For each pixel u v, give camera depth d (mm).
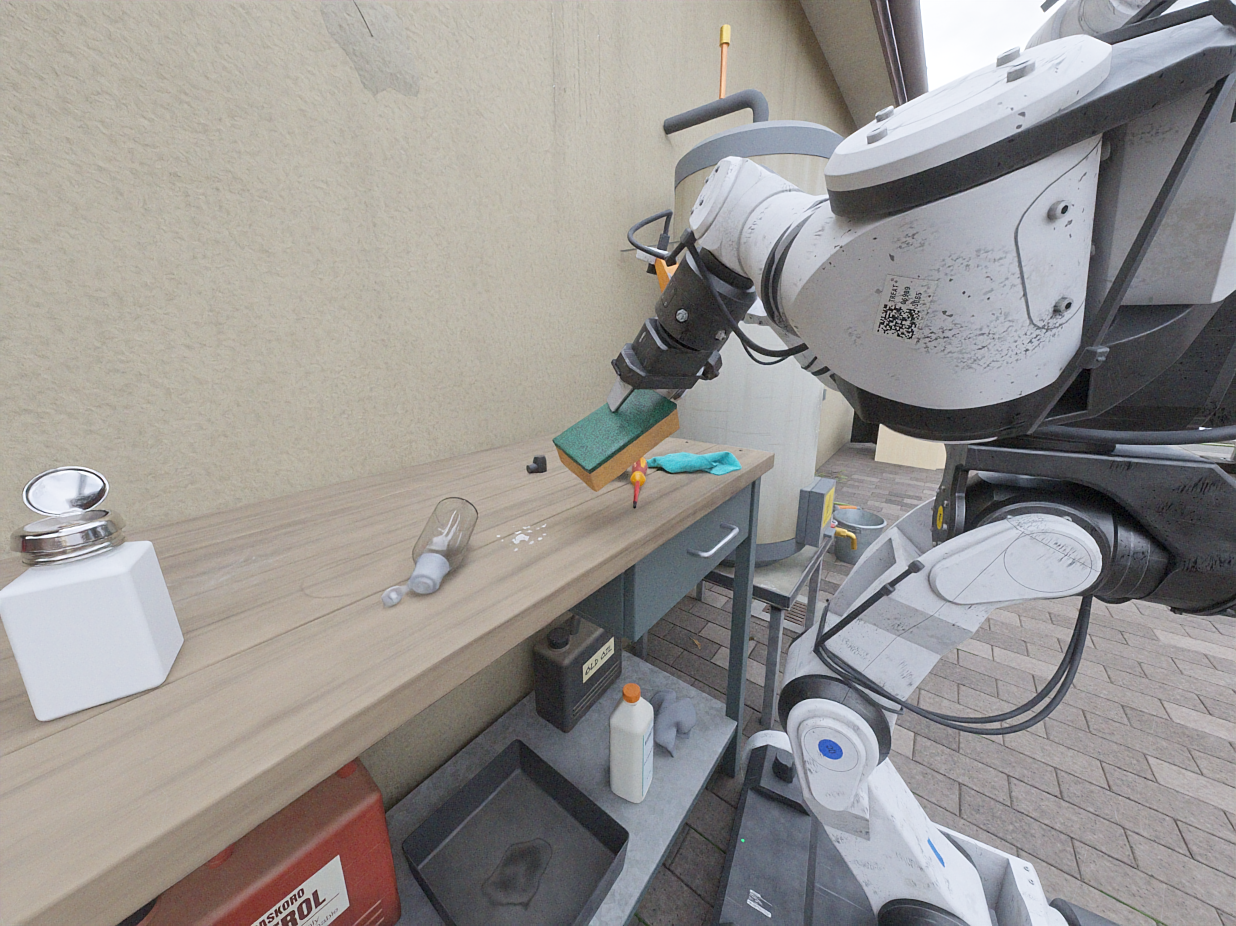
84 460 522
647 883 769
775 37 1891
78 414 514
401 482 737
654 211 1365
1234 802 1064
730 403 1155
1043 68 121
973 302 151
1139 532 421
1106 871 925
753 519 943
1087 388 174
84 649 274
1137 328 151
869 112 3030
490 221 909
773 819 846
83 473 305
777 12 1871
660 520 575
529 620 395
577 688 1038
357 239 718
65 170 483
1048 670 1482
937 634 506
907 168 136
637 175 1273
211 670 315
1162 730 1258
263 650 335
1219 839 986
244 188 600
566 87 1019
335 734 270
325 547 503
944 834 681
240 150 592
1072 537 414
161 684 303
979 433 181
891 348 178
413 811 872
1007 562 442
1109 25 377
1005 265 142
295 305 664
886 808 599
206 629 360
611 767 891
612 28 1111
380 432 790
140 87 517
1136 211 145
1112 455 408
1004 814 1033
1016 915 622
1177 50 114
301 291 667
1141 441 194
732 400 1151
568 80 1021
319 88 651
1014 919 626
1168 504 397
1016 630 1686
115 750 254
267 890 543
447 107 805
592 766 962
